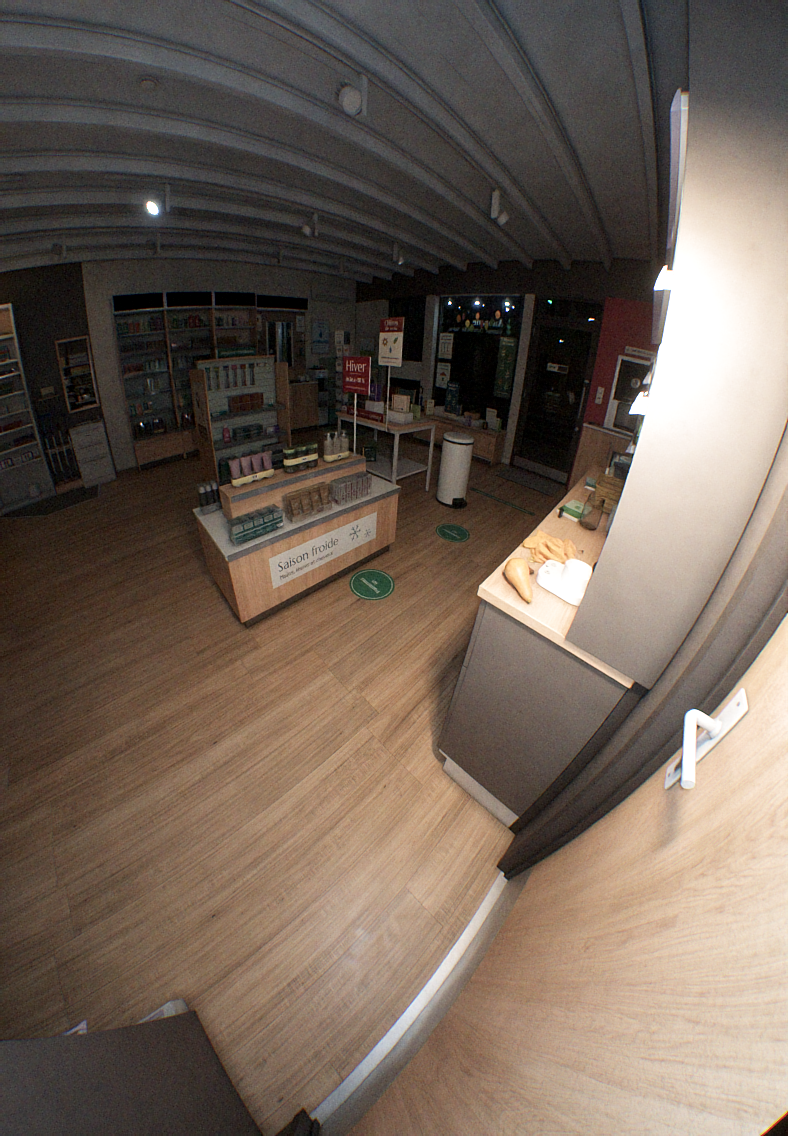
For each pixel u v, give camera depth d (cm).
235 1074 34.2
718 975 8.5
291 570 190.2
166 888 72.6
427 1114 17.3
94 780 96.1
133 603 190.7
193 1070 27.9
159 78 79.3
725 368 29.2
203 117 116.7
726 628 29.7
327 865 88.4
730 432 31.1
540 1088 12.0
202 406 310.8
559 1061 13.6
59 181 124.4
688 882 18.3
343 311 610.2
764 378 25.3
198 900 72.2
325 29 65.9
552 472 439.9
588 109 92.5
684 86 53.6
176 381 421.0
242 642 174.1
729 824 17.7
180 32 58.7
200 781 107.6
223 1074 32.8
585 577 76.4
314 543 196.4
